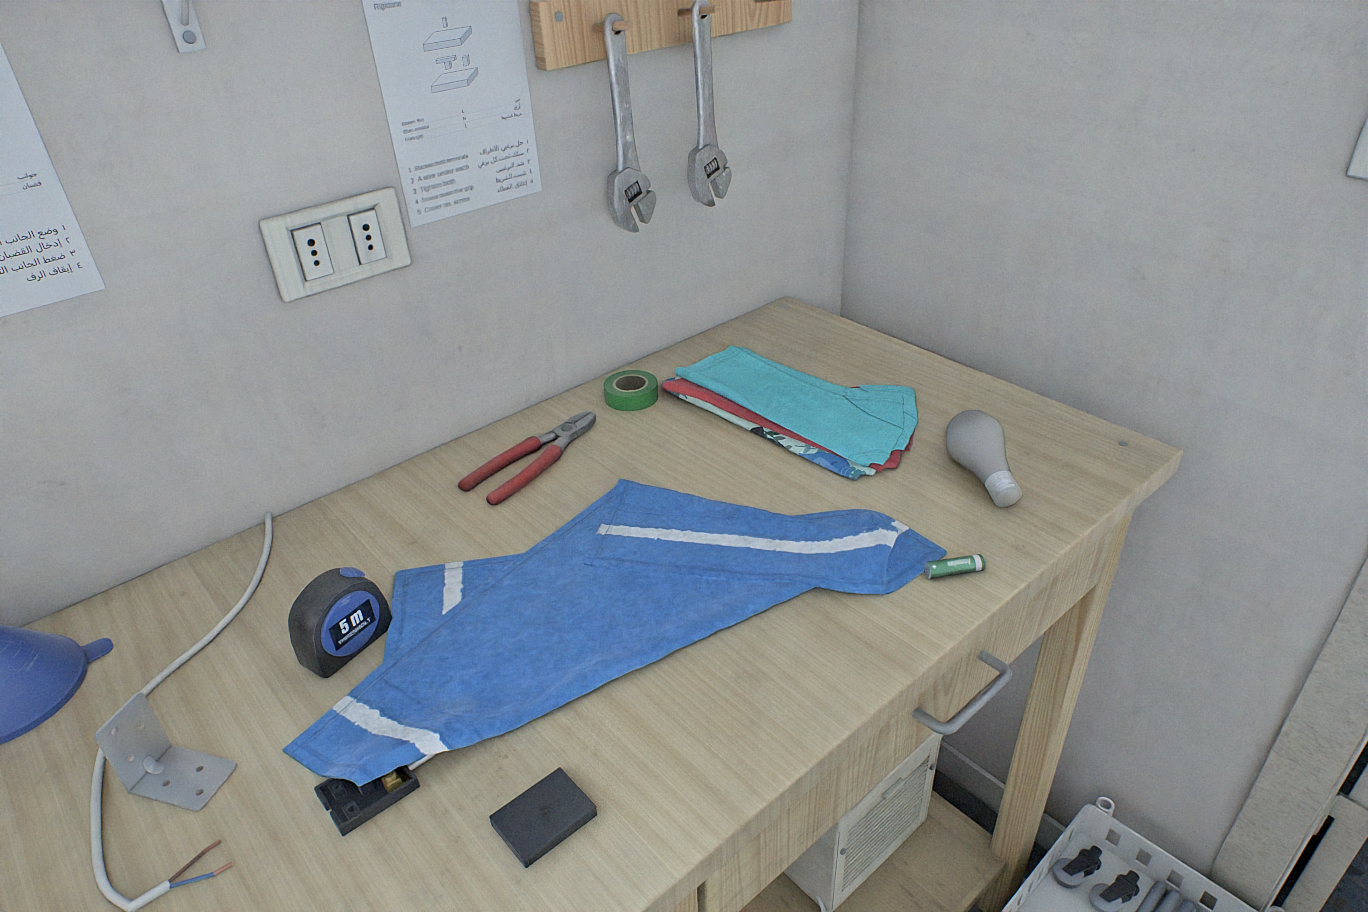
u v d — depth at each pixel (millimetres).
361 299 850
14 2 604
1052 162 1019
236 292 773
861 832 1196
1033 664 1349
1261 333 924
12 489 720
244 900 553
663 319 1122
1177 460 908
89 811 610
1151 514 1101
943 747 1575
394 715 662
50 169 653
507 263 940
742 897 684
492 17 823
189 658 723
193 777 627
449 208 871
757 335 1159
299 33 725
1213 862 1241
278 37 716
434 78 811
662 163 1022
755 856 670
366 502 892
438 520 863
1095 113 962
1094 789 1356
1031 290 1103
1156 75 902
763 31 1042
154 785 622
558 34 853
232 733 660
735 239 1150
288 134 750
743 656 703
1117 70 928
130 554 803
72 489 750
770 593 745
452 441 978
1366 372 867
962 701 837
